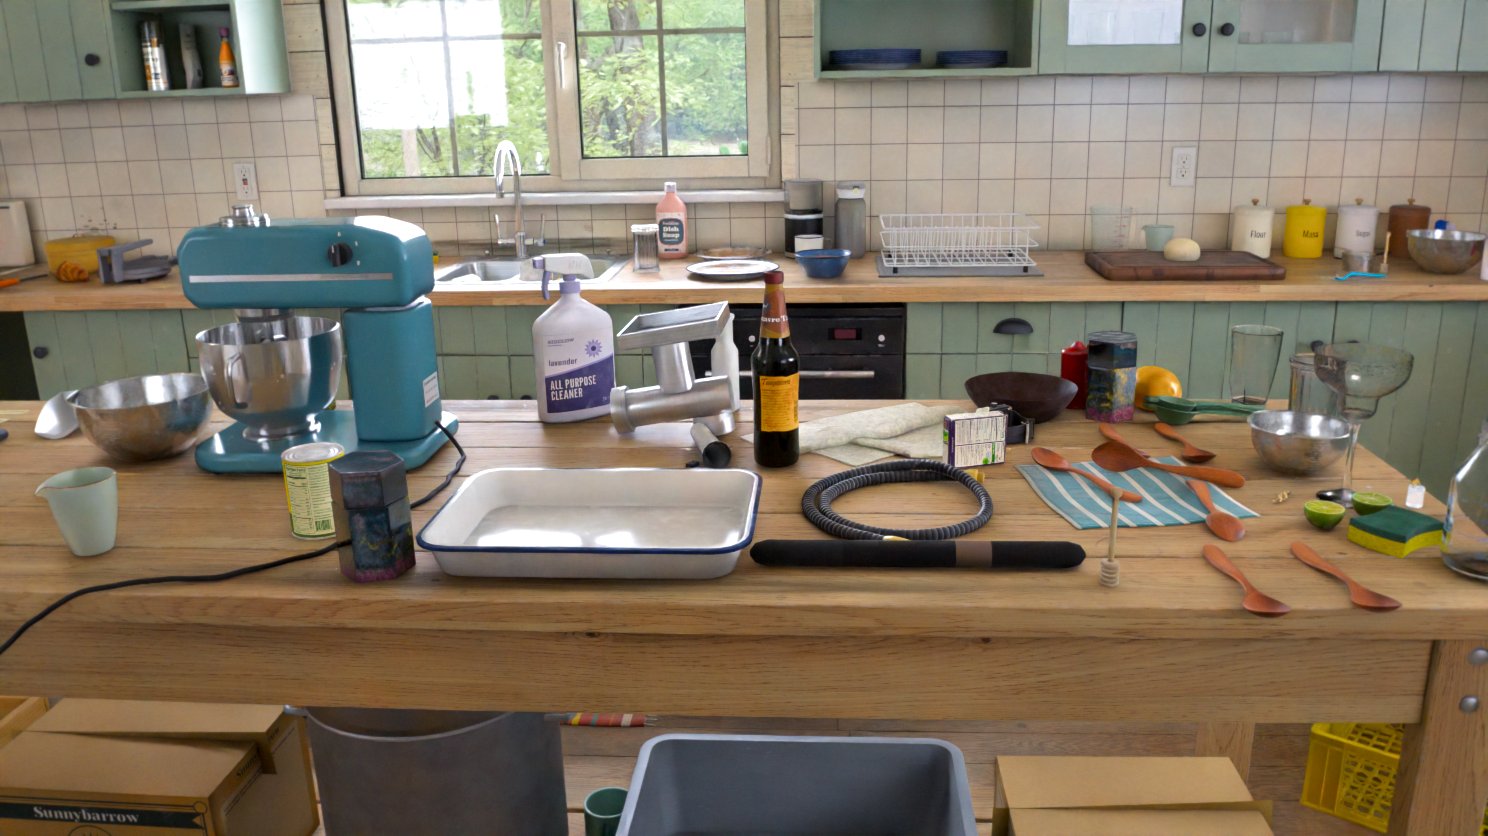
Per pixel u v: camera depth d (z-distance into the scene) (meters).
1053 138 3.411
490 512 1.481
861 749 1.907
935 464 1.546
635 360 3.096
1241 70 3.025
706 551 1.237
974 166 3.450
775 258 3.455
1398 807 1.305
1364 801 2.227
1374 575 1.243
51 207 3.683
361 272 1.593
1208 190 3.422
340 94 3.560
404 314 1.620
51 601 1.274
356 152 3.620
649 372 3.102
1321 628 1.178
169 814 1.646
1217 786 1.744
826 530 1.392
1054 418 1.837
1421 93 3.300
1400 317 2.922
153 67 3.329
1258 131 3.364
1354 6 2.964
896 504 1.485
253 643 1.329
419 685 1.329
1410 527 1.299
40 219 3.697
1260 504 1.456
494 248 3.622
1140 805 1.694
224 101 3.548
